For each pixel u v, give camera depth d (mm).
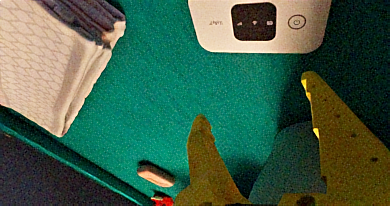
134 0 202
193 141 125
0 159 1382
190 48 226
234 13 169
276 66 211
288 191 196
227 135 338
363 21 158
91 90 358
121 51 262
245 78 235
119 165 668
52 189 1590
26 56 260
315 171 198
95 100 381
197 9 176
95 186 1846
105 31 206
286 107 251
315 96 93
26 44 239
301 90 224
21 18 211
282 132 276
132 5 206
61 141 655
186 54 234
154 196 778
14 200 1416
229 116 298
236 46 192
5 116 564
